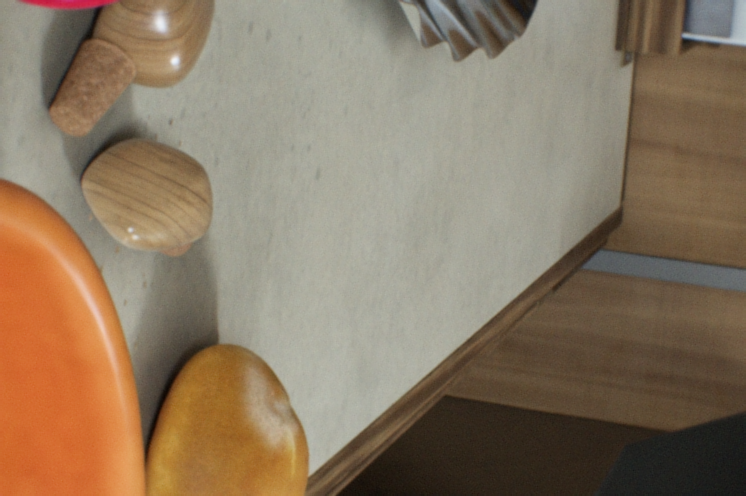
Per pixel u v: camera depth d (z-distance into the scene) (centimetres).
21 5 72.4
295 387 107.1
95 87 75.1
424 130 123.4
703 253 188.6
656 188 188.8
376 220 116.6
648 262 190.1
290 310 104.7
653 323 191.3
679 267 189.3
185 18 76.2
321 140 105.7
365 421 120.0
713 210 187.5
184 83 87.6
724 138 185.9
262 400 88.3
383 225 118.1
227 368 88.3
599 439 188.4
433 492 171.6
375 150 114.7
